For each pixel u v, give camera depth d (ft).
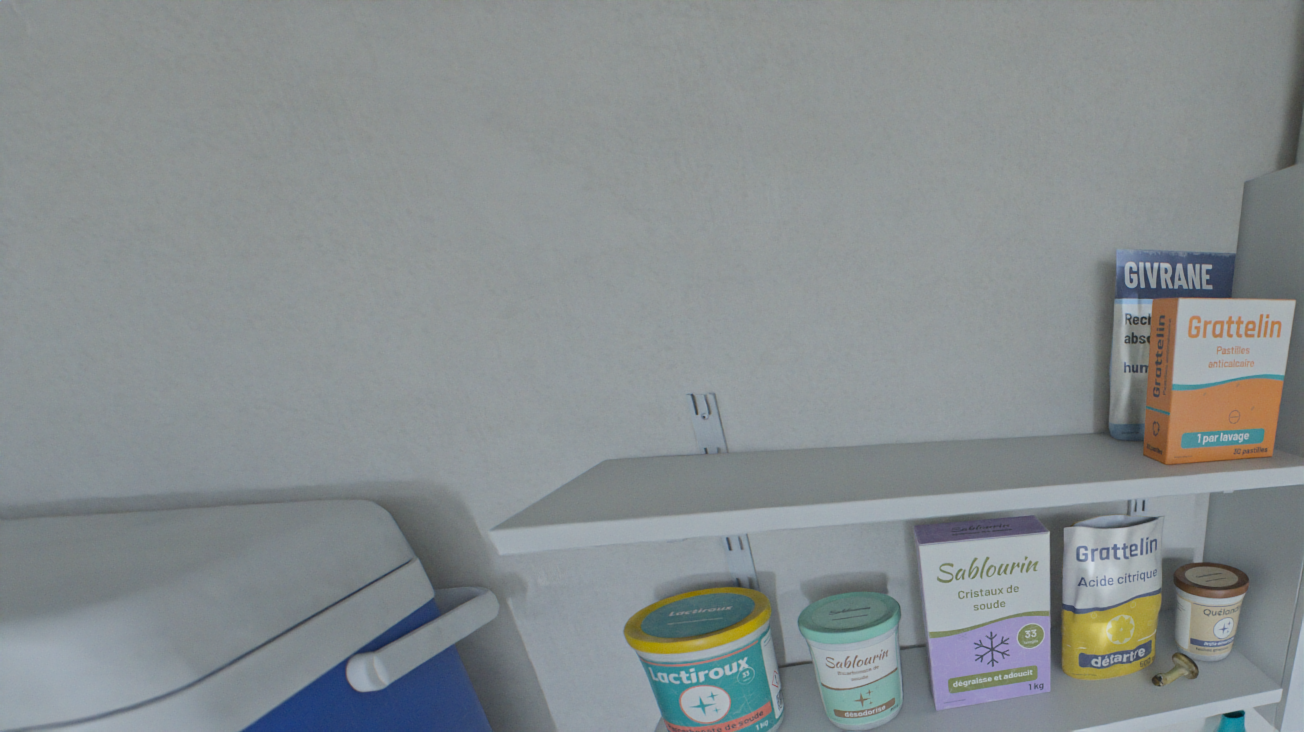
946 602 2.069
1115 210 2.249
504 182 1.720
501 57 1.623
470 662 2.188
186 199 1.554
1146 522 2.355
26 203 1.479
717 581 2.342
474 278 1.782
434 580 2.053
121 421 1.676
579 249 1.828
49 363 1.593
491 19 1.591
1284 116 2.300
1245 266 2.406
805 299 2.059
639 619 1.910
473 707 1.808
